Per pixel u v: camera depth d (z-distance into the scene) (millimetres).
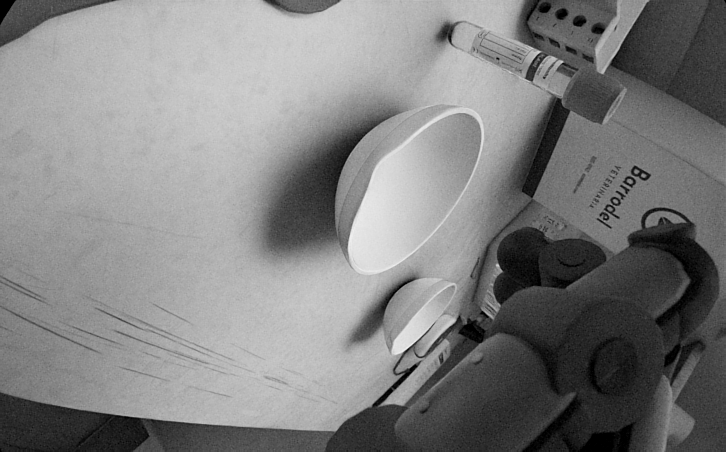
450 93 197
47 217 91
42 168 83
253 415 287
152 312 142
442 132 177
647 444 51
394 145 127
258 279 179
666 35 326
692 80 347
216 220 137
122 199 105
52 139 81
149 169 106
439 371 1620
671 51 333
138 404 171
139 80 88
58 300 108
